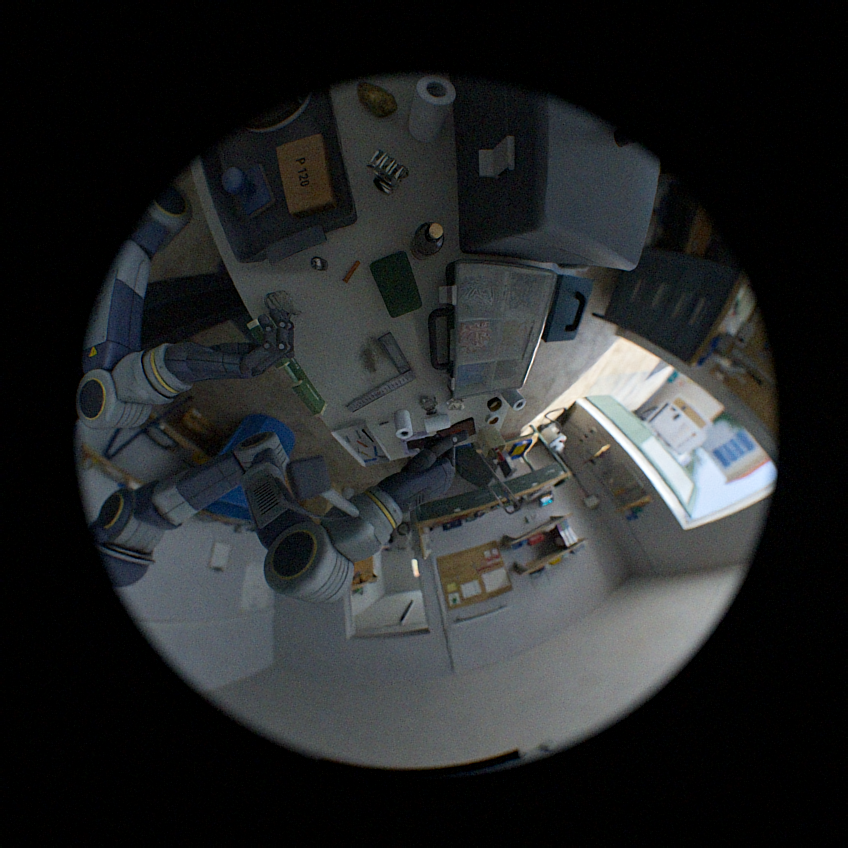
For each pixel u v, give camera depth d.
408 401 0.409
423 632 1.073
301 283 0.173
